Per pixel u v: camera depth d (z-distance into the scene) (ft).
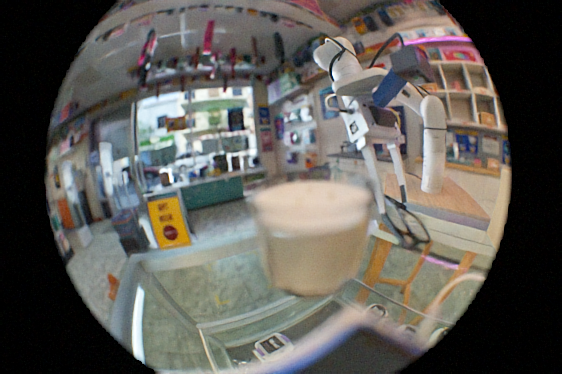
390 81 0.482
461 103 1.421
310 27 4.274
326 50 0.824
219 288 3.008
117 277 1.886
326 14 3.704
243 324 0.662
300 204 0.365
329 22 3.815
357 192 0.391
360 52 3.880
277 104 10.468
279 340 0.448
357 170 4.673
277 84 9.046
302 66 7.460
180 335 1.195
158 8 1.248
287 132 9.568
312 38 5.734
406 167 3.972
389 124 0.622
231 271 3.731
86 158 4.180
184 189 7.856
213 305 2.392
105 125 5.543
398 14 1.695
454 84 1.231
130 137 6.819
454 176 1.725
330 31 4.416
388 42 0.434
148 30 2.264
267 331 0.931
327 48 0.812
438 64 1.386
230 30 4.670
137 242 3.447
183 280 3.048
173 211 4.114
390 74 0.465
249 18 4.034
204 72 8.420
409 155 3.822
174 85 7.601
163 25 2.533
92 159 4.673
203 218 7.382
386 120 0.603
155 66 4.982
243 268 3.883
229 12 3.348
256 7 2.907
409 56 0.282
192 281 3.094
